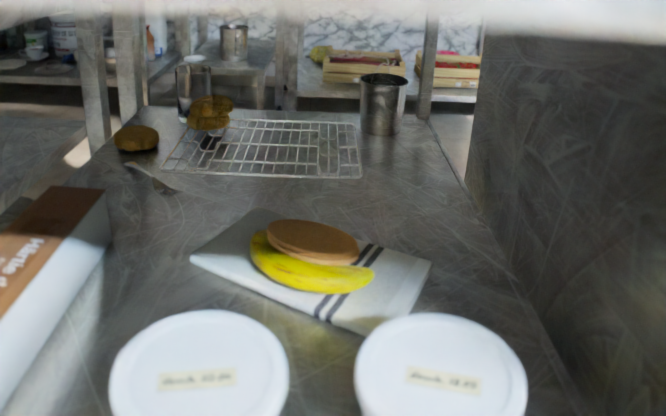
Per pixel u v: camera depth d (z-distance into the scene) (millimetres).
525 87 558
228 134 851
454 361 308
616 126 371
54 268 394
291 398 351
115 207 592
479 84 729
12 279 351
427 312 456
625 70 361
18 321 334
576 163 432
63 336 380
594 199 397
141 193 633
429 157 811
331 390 361
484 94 704
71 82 2116
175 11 2633
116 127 2145
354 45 2858
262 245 483
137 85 930
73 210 461
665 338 288
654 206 316
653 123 324
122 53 899
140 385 268
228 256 505
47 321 376
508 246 582
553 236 467
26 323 344
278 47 2388
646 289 315
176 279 475
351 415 339
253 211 596
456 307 464
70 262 424
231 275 477
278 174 677
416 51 2895
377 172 747
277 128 894
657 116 320
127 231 546
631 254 338
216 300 452
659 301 299
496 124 649
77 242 440
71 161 1784
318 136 816
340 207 641
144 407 253
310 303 445
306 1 78
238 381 281
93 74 907
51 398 320
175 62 2576
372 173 743
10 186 681
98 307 421
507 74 616
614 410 331
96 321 404
